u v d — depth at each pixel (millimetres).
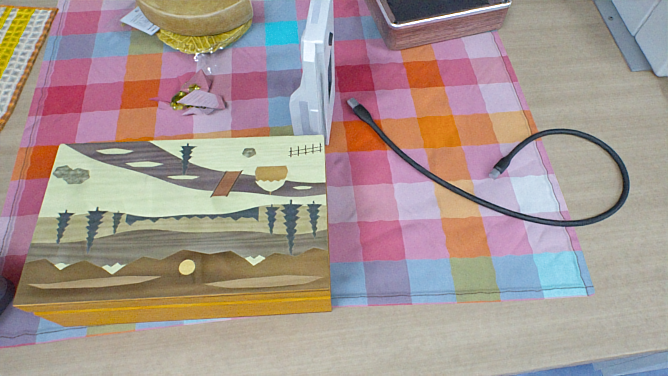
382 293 368
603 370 959
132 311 318
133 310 316
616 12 541
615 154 439
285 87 466
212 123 441
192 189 333
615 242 400
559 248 394
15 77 454
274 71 476
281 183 339
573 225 401
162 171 340
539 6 544
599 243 399
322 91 368
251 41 494
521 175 428
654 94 485
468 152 438
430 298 368
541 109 468
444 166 429
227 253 311
